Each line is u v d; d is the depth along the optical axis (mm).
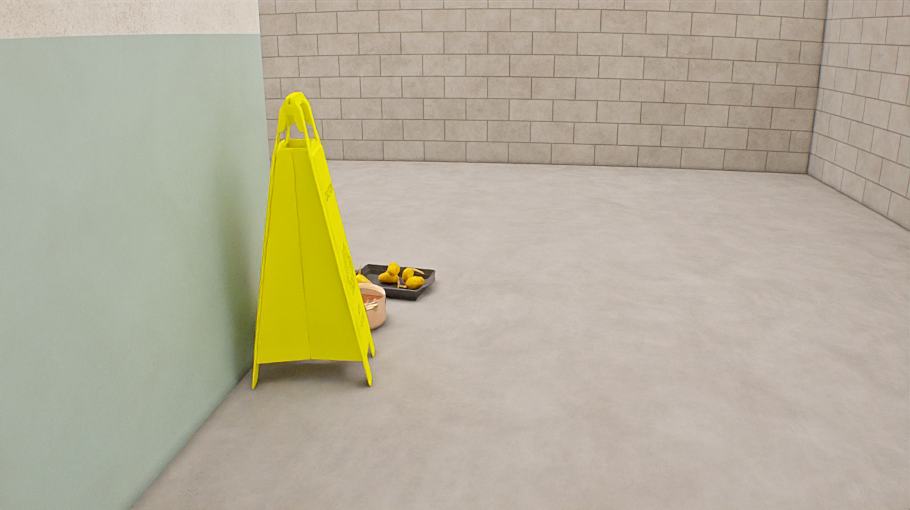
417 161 6035
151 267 1607
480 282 3029
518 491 1610
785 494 1552
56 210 1250
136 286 1544
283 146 1990
